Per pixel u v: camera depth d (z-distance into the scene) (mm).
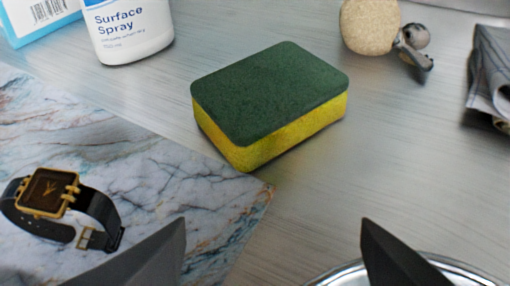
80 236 199
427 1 363
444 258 116
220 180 225
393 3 288
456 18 336
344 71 299
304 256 177
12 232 205
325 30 352
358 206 197
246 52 338
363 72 294
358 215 192
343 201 202
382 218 187
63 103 307
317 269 170
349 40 312
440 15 345
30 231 201
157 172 236
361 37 299
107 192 227
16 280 181
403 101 260
